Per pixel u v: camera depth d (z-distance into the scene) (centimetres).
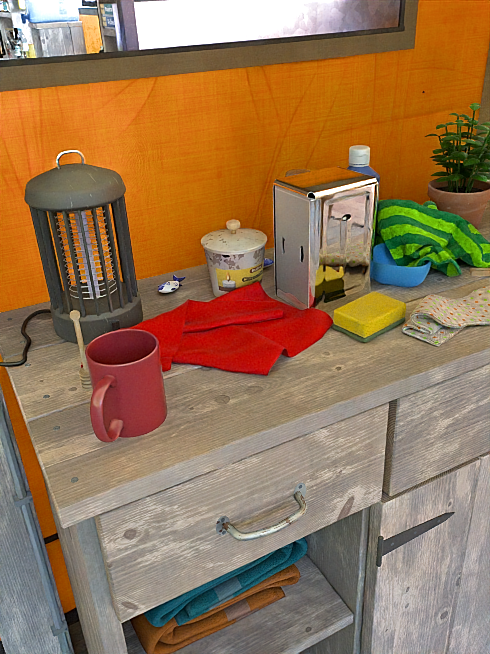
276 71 115.0
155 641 96.9
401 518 92.8
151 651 97.3
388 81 127.8
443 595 109.3
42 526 132.5
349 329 86.5
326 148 127.3
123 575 69.9
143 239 116.4
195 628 100.6
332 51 118.6
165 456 66.4
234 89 112.6
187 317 92.5
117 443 68.7
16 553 113.3
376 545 93.8
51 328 93.1
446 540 101.9
